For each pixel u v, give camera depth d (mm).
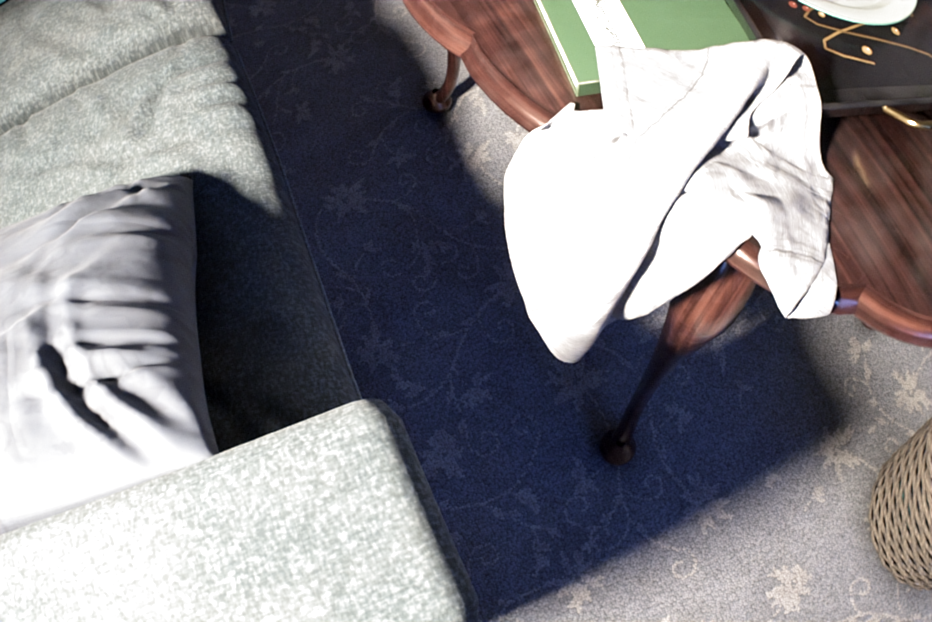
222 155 715
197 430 396
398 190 1223
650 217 462
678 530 981
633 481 1013
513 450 1038
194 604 341
